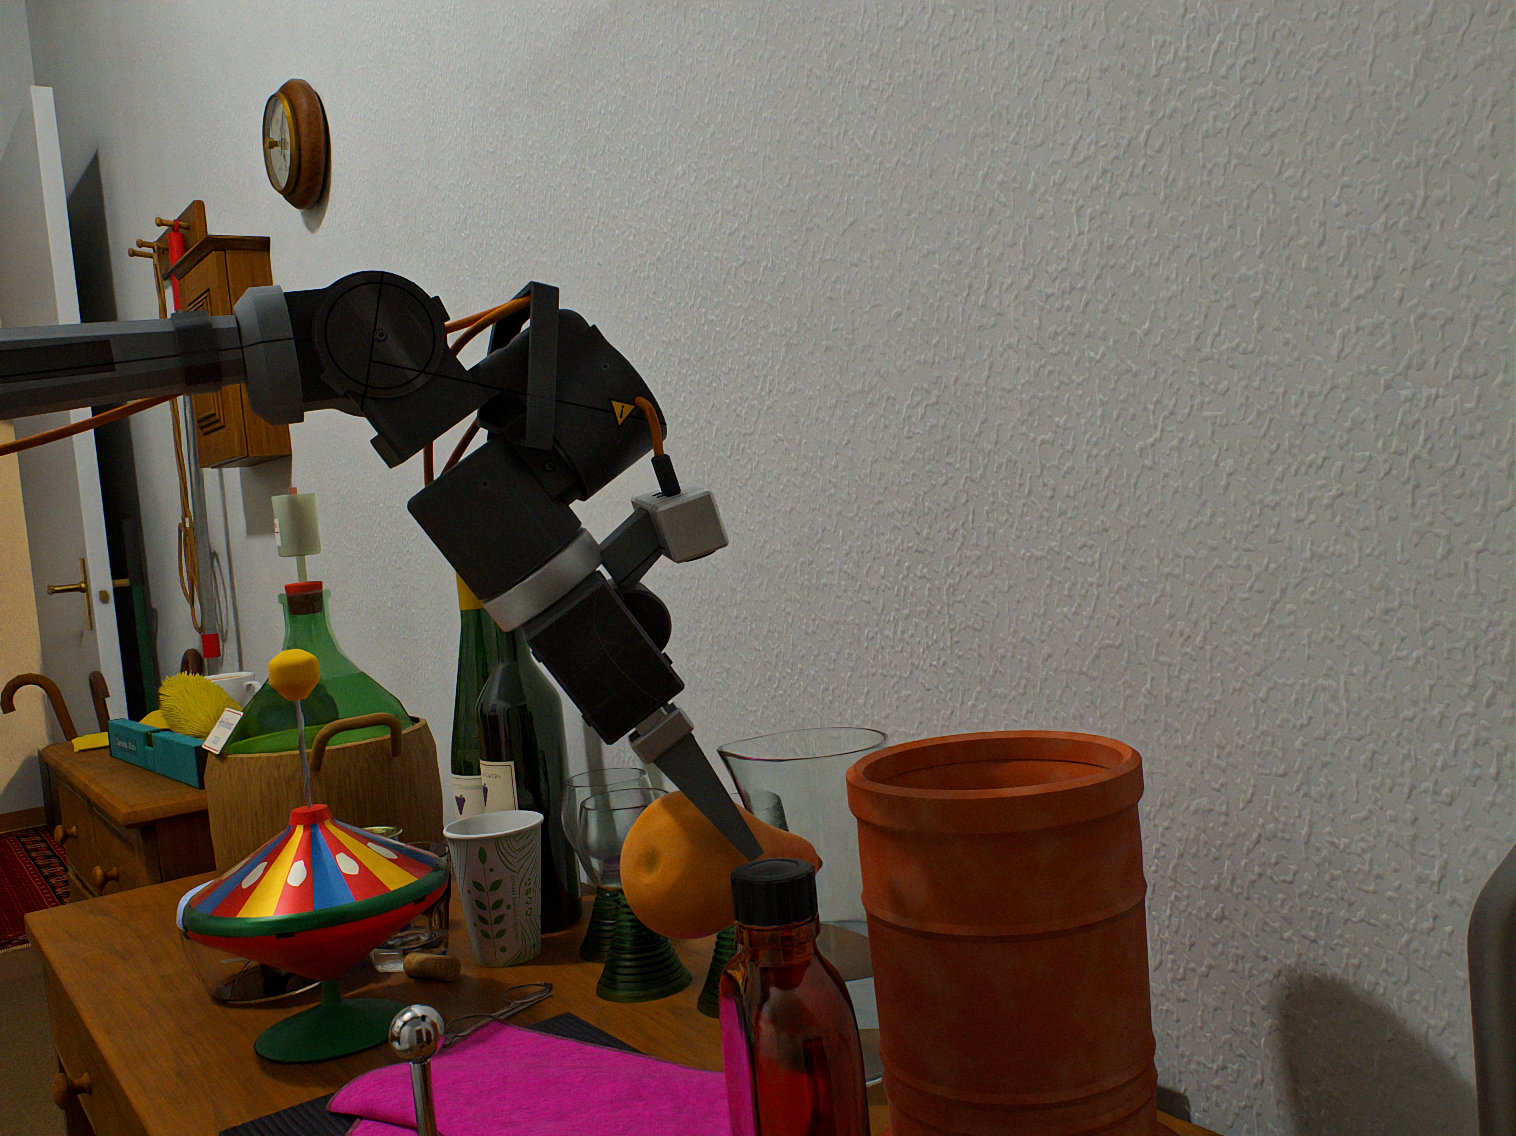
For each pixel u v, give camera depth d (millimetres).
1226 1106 704
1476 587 568
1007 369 776
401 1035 587
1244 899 681
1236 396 653
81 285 3252
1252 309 641
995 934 565
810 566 952
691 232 1031
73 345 495
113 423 3102
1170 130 668
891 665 890
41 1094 2699
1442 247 564
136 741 1710
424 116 1430
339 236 1691
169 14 2272
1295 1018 664
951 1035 580
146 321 508
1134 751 615
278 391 521
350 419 1732
